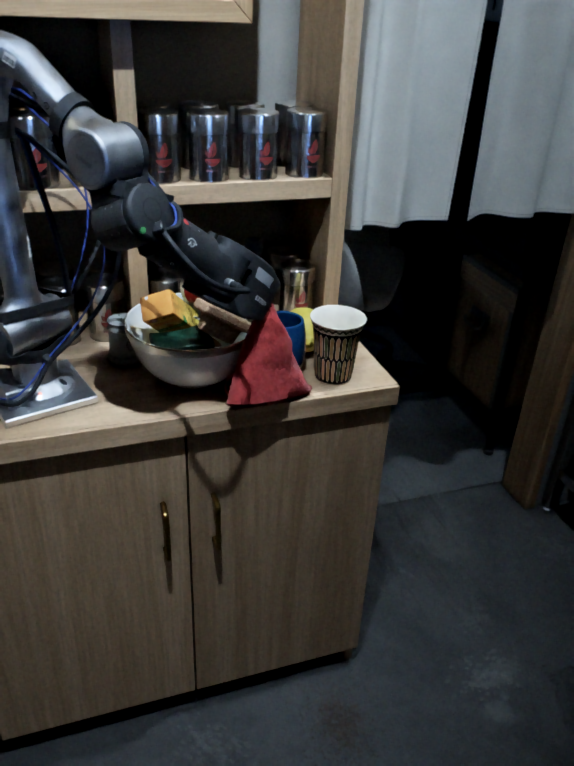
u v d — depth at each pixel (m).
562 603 1.673
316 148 1.143
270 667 1.404
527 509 1.969
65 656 1.201
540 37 1.295
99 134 0.727
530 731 1.380
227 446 1.086
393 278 2.189
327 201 1.208
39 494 1.018
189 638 1.281
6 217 0.893
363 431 1.163
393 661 1.508
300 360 1.108
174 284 1.193
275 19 1.212
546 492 1.940
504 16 1.248
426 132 1.326
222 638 1.311
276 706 1.403
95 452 1.013
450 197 1.403
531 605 1.663
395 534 1.856
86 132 0.727
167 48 1.179
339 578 1.334
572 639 1.581
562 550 1.831
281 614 1.332
